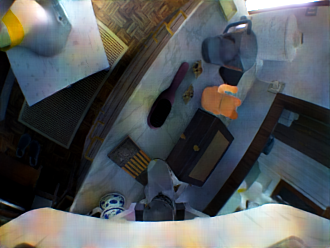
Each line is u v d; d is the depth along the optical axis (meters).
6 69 0.481
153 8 0.976
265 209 0.070
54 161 1.048
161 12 1.019
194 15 0.346
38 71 0.337
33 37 0.191
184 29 0.352
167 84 0.397
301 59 0.443
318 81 0.355
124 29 0.952
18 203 0.560
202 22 0.366
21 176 0.697
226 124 0.616
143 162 0.453
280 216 0.058
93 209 0.430
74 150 1.118
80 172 0.580
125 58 1.052
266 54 0.365
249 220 0.063
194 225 0.067
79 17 0.340
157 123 0.408
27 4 0.138
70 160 1.129
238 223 0.062
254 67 0.574
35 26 0.175
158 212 0.093
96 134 0.634
